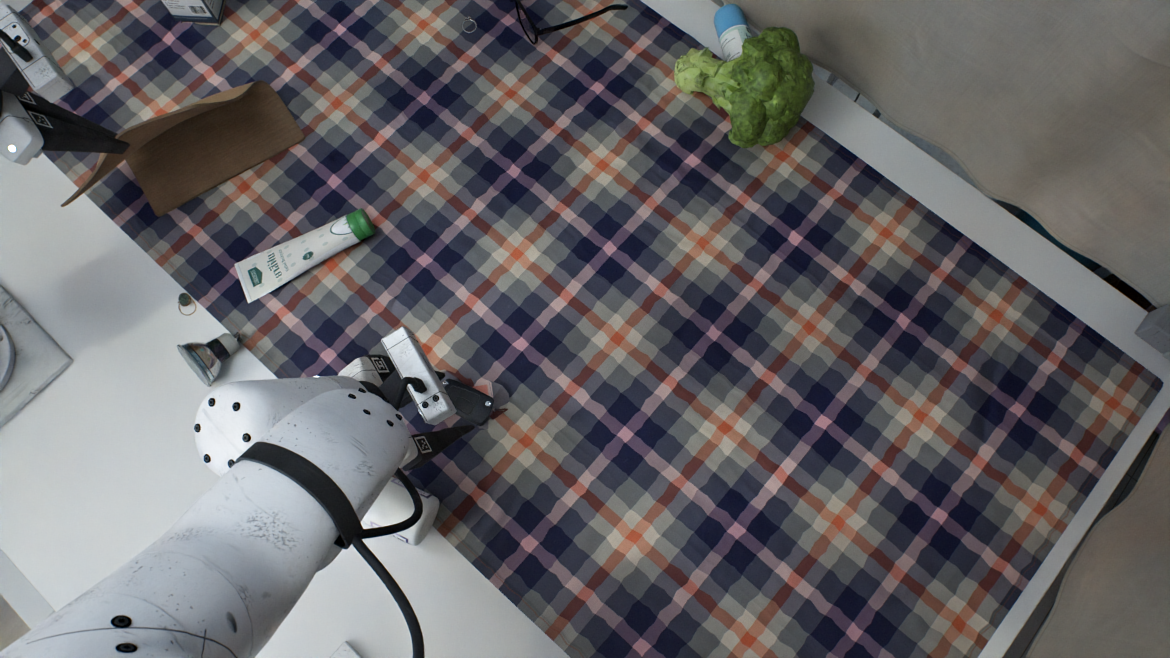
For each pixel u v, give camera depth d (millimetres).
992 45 826
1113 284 1664
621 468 885
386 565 855
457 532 864
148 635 339
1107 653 715
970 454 890
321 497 454
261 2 1065
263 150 996
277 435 474
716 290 946
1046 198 938
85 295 944
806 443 893
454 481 880
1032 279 952
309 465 461
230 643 380
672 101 1021
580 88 1027
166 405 905
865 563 855
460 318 935
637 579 850
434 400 682
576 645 831
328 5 1064
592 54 1042
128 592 357
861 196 982
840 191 984
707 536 863
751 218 973
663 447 892
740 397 908
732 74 907
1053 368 919
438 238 965
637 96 1021
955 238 966
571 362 920
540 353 923
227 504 436
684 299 943
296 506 446
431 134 1007
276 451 461
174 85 1028
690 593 846
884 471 884
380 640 833
